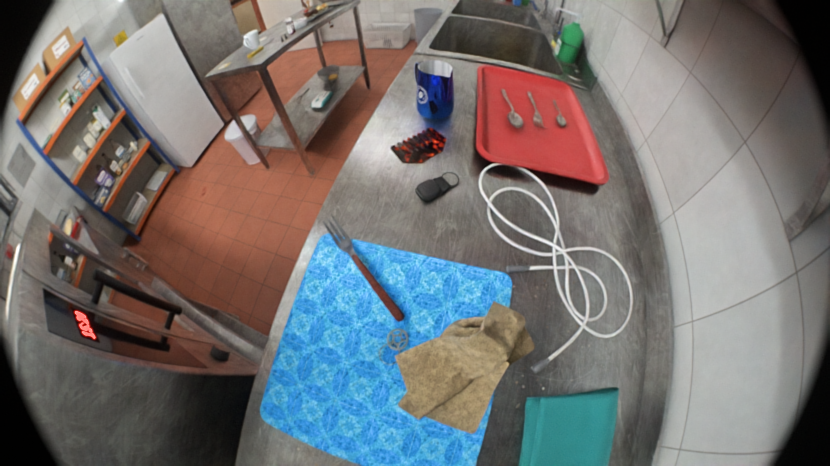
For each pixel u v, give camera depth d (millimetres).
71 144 615
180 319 481
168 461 148
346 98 2102
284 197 1573
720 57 124
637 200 402
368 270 359
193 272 1314
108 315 190
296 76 2447
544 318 333
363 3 2403
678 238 280
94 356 92
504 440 253
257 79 2238
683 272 255
